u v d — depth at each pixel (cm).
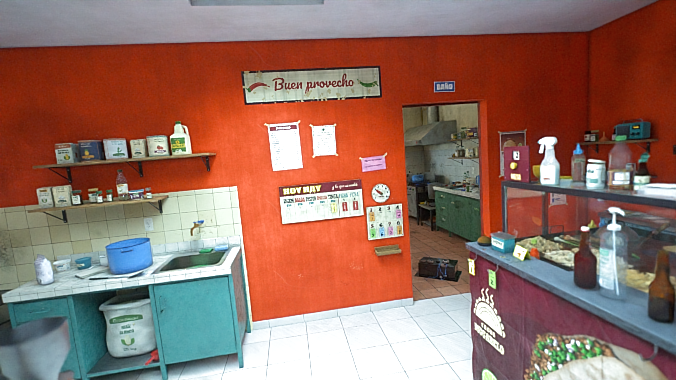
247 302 295.4
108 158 253.1
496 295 170.3
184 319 237.2
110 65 262.0
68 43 251.4
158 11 211.8
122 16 214.6
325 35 278.5
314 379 228.9
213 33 254.8
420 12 246.9
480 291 185.8
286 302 304.6
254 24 244.2
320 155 295.9
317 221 301.5
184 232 283.6
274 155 289.3
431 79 305.2
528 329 148.9
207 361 259.9
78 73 259.0
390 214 310.4
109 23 223.2
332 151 297.1
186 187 280.4
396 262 318.0
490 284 169.0
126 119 267.8
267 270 298.8
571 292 122.3
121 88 264.9
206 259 274.4
